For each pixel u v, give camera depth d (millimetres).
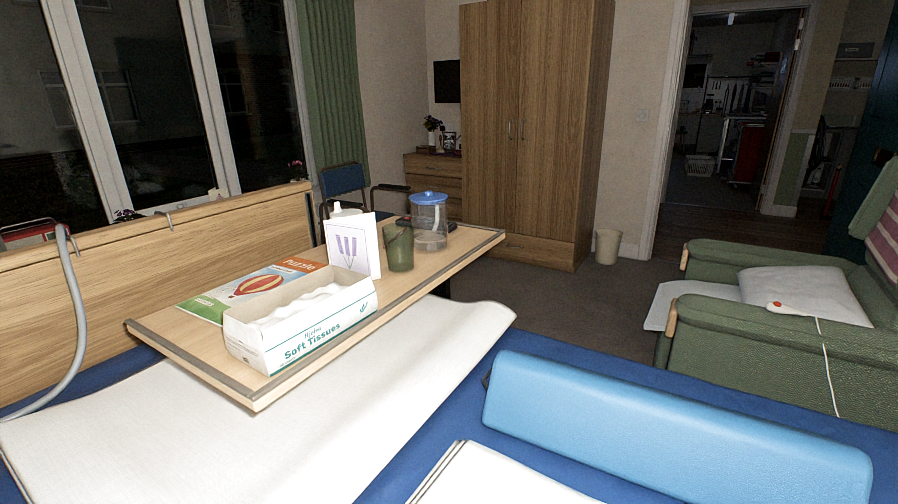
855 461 485
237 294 824
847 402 1180
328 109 2713
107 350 946
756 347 1269
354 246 776
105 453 620
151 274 1003
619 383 637
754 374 1297
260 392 543
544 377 669
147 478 586
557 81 2642
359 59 3051
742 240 3662
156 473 599
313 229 1423
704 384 797
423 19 3600
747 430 541
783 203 4279
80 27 1795
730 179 5553
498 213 3192
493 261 3352
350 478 587
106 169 1966
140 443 661
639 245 3280
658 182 3050
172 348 642
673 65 2756
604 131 3144
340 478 584
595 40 2527
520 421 674
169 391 796
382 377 822
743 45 8173
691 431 565
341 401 761
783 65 4297
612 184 3241
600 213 3367
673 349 1418
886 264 1246
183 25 2168
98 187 1958
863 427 676
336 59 2700
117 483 566
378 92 3285
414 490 599
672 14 2675
